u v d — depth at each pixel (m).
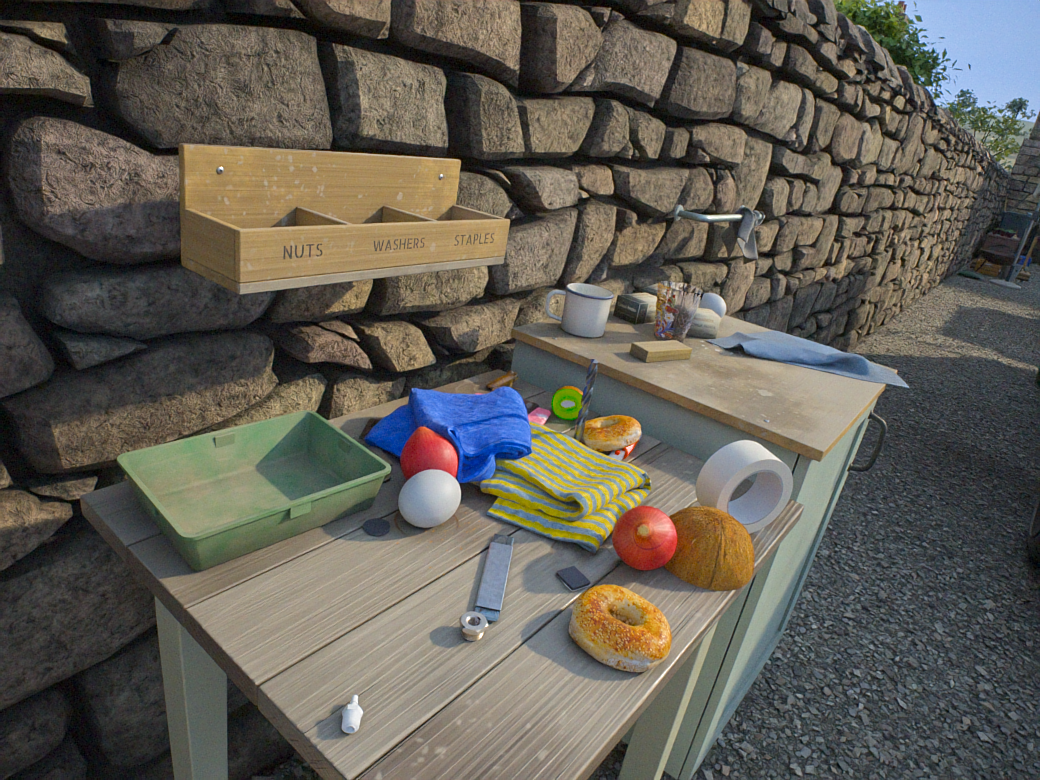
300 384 1.026
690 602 0.706
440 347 1.248
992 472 3.120
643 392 1.117
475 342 1.271
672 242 1.866
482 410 0.932
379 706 0.527
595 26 1.214
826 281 3.563
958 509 2.698
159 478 0.730
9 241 0.694
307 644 0.574
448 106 1.107
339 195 0.841
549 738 0.523
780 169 2.347
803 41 2.105
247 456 0.805
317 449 0.847
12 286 0.717
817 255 3.141
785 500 0.843
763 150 2.159
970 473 3.067
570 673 0.589
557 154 1.311
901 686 1.694
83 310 0.732
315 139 0.885
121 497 0.720
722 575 0.726
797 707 1.588
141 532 0.673
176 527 0.605
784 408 1.068
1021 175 14.585
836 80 2.467
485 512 0.805
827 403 1.122
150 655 0.968
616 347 1.227
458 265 0.901
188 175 0.685
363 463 0.788
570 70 1.209
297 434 0.851
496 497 0.840
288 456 0.846
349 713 0.501
